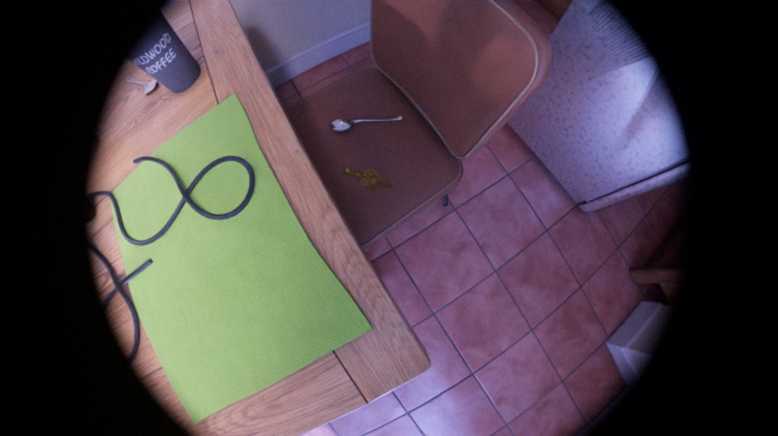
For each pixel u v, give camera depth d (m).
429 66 0.485
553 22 1.359
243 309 0.258
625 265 0.979
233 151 0.304
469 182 1.088
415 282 0.994
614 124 0.647
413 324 0.954
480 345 0.927
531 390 0.868
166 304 0.257
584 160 0.845
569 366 0.884
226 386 0.234
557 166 0.998
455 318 0.956
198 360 0.242
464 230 1.039
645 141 0.579
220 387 0.234
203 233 0.279
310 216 0.284
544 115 0.892
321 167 0.610
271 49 1.032
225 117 0.317
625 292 0.948
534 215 1.048
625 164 0.687
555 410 0.837
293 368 0.241
